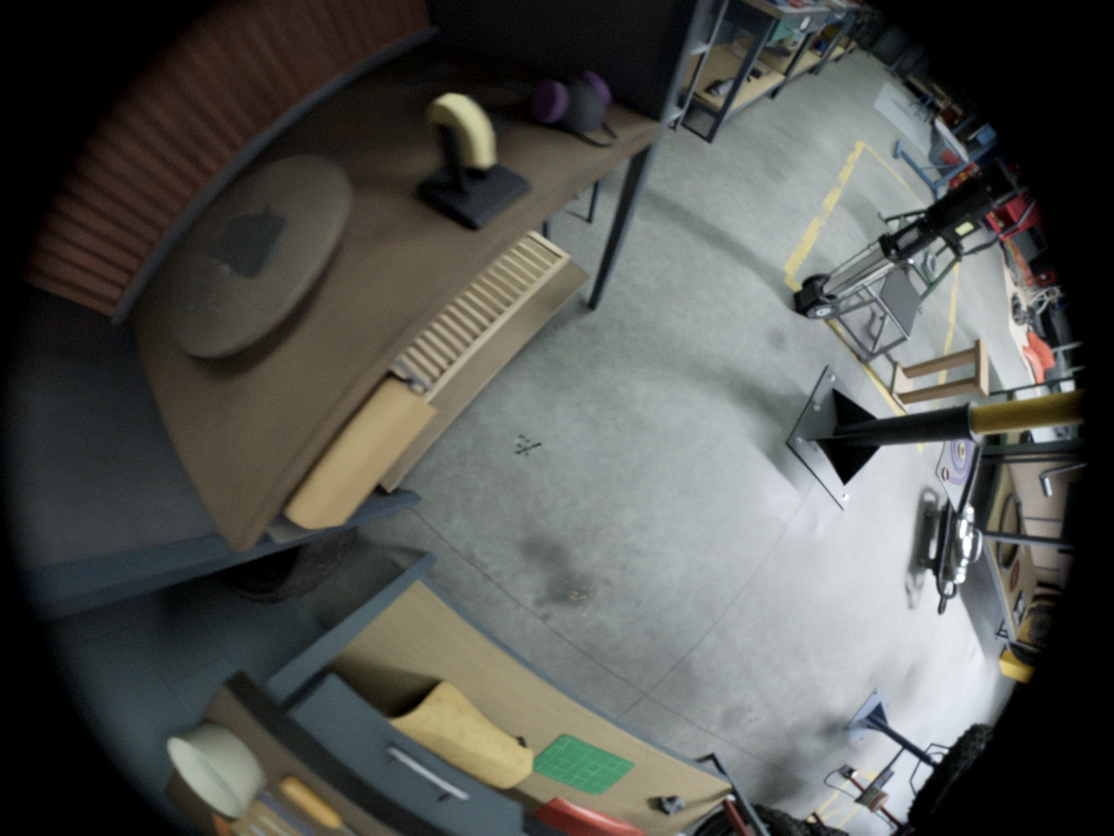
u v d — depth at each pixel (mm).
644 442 1143
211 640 615
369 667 842
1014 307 1235
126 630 392
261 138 376
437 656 850
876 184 1351
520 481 1129
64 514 136
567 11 291
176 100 196
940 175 1455
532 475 1131
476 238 372
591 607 1077
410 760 315
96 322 293
